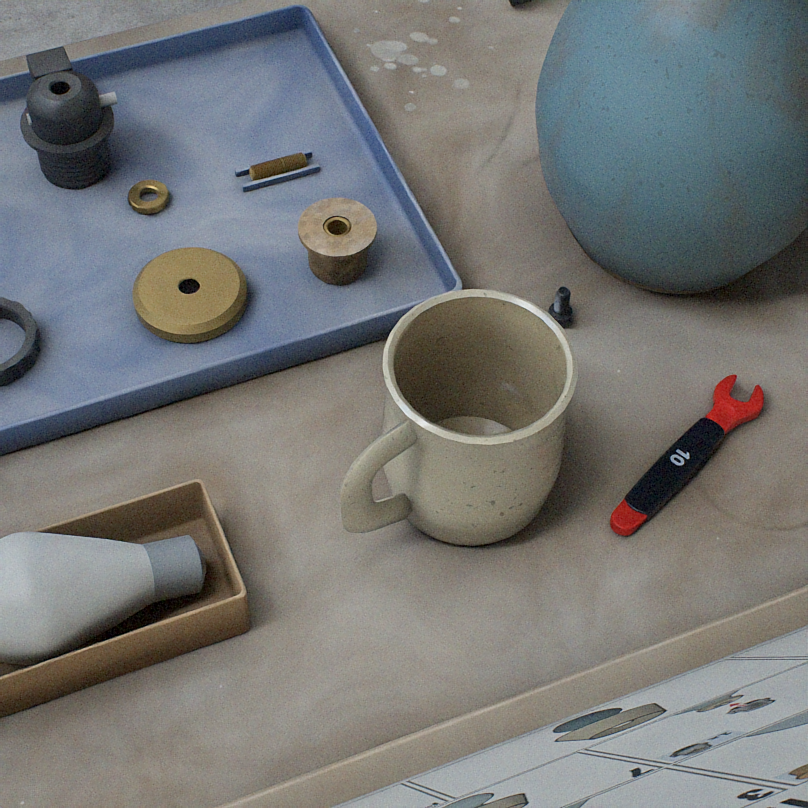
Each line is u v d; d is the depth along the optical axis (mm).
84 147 823
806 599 690
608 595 714
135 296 796
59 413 741
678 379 789
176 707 676
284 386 780
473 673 689
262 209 847
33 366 780
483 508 690
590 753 549
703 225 736
